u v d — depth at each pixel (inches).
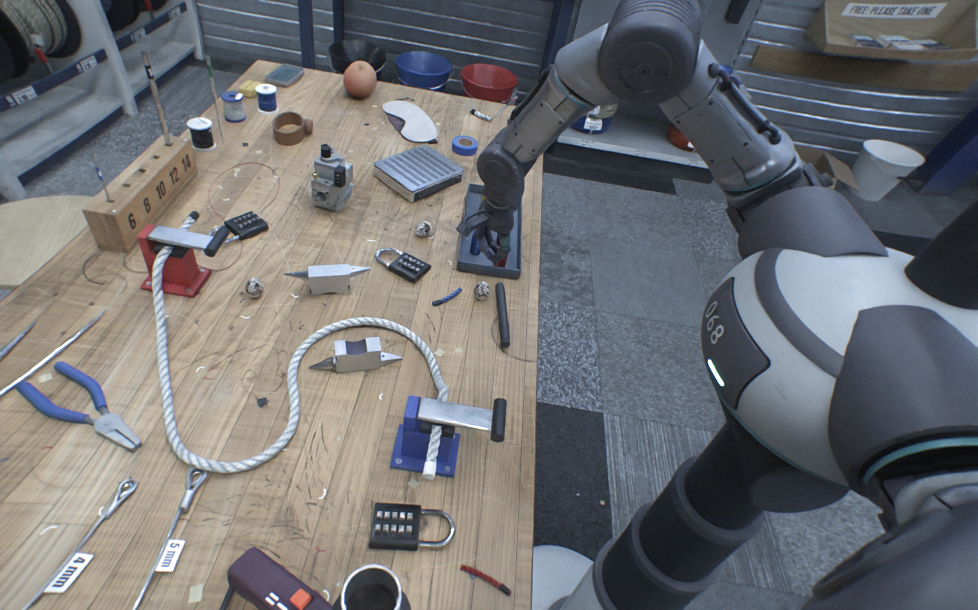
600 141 118.92
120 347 29.87
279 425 27.90
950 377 15.08
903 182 137.43
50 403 26.59
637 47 19.30
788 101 128.27
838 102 127.51
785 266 19.44
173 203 39.03
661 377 80.69
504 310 35.11
